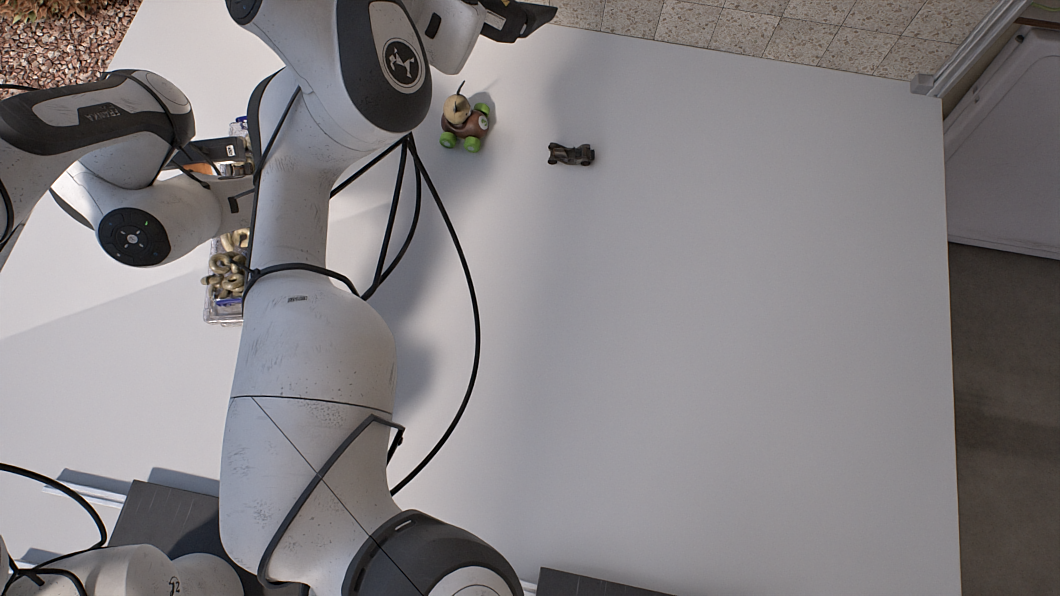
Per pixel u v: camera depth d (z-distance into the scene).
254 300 0.484
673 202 1.200
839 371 1.088
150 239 0.733
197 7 1.355
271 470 0.413
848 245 1.172
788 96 1.286
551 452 1.038
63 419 1.050
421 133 1.249
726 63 1.314
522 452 1.037
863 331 1.114
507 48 1.323
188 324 1.109
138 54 1.311
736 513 1.007
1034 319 2.010
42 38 2.362
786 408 1.066
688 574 0.975
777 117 1.269
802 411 1.064
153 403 1.061
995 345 1.979
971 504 1.814
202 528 0.968
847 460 1.037
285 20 0.485
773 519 1.004
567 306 1.126
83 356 1.088
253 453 0.417
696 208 1.196
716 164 1.230
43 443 1.037
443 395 1.069
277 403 0.422
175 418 1.052
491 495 1.014
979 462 1.855
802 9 1.198
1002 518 1.801
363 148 0.552
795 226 1.184
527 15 0.656
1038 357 1.966
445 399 1.067
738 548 0.989
